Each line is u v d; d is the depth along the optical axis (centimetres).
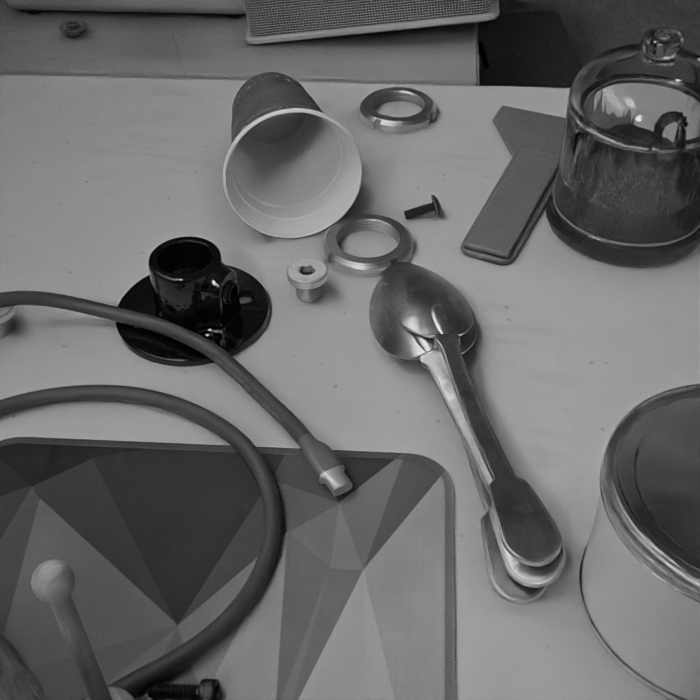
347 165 58.2
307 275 53.2
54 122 69.0
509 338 52.0
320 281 53.0
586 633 39.2
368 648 38.7
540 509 40.8
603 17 222.0
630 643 37.1
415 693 37.3
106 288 55.5
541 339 51.9
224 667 38.2
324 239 57.4
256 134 65.9
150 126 68.4
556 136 65.9
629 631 36.8
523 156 63.4
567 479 44.9
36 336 52.6
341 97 71.0
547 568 39.8
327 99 70.8
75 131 68.0
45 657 38.6
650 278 55.4
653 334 52.0
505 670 38.1
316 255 57.4
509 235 57.2
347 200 58.2
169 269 52.7
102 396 48.6
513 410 48.1
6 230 59.7
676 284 55.0
